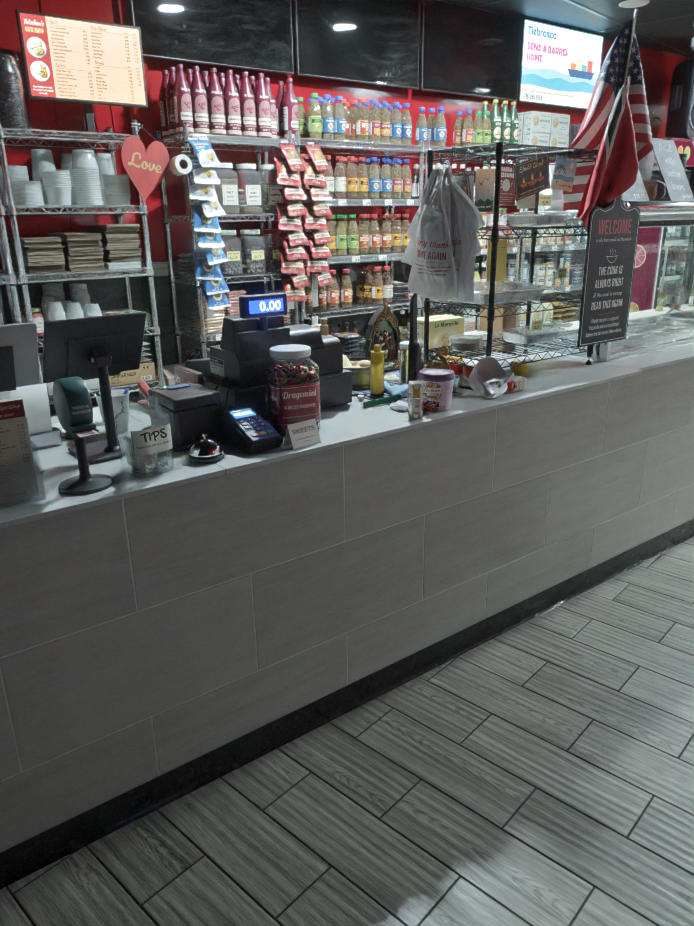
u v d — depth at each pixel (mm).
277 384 1897
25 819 1662
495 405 2192
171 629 1768
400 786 1934
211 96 3364
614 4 4453
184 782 1917
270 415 1934
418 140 4260
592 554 2904
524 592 2676
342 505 2005
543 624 2688
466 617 2497
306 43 3817
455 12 4346
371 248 4160
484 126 4432
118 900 1622
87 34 3039
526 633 2632
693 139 5498
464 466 2278
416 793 1910
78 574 1582
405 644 2333
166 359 3861
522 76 4813
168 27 3377
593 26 4972
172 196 3688
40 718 1618
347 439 1873
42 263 3069
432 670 2426
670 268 5842
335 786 1937
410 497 2164
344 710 2225
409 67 4250
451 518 2306
